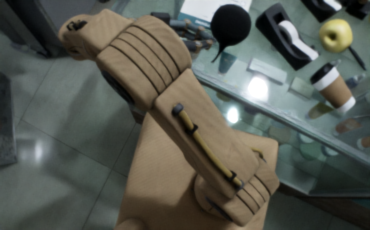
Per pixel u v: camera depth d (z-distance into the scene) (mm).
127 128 1644
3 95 1597
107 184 1581
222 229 570
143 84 276
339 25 635
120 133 1636
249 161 367
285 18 659
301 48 642
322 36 672
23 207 1530
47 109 1643
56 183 1567
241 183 367
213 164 347
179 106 300
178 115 308
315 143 1251
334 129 896
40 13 1267
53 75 1683
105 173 1591
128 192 583
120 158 1611
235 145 354
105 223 1540
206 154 334
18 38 1352
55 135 1617
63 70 1691
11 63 1686
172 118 306
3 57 1692
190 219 571
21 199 1538
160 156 592
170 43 279
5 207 1523
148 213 569
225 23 613
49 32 1465
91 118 1645
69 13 1455
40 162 1584
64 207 1544
